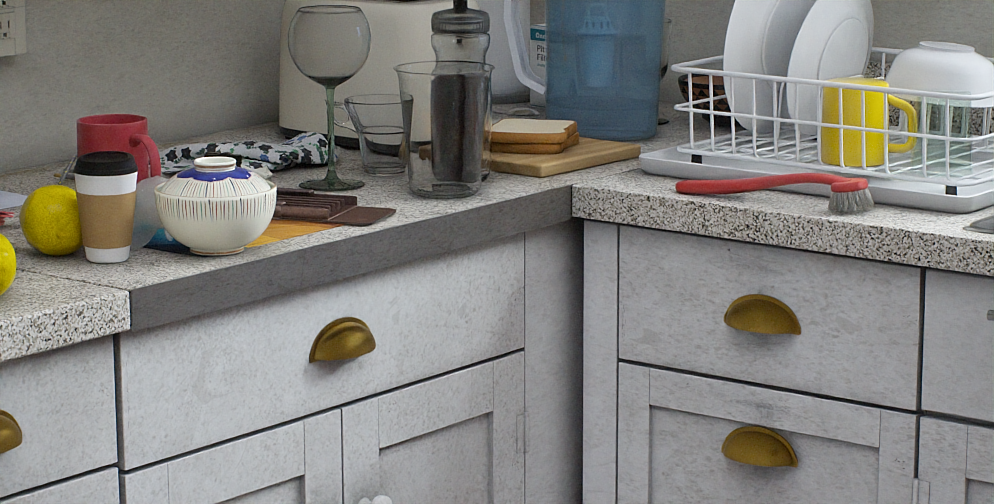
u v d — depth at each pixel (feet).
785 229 9.491
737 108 10.472
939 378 9.268
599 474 10.306
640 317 10.052
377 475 9.461
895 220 9.341
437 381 9.675
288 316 8.972
